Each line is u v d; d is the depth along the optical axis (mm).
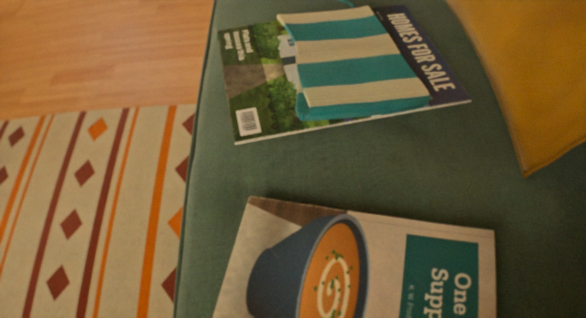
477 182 428
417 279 352
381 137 469
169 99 1147
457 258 362
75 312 781
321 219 393
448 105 493
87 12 1463
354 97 476
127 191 961
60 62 1284
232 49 563
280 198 429
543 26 415
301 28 571
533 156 415
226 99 526
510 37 457
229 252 392
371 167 444
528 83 429
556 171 431
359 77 496
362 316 335
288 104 496
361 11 593
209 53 595
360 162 447
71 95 1181
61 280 824
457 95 498
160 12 1420
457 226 381
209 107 519
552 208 405
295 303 345
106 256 859
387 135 470
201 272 387
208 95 530
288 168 453
